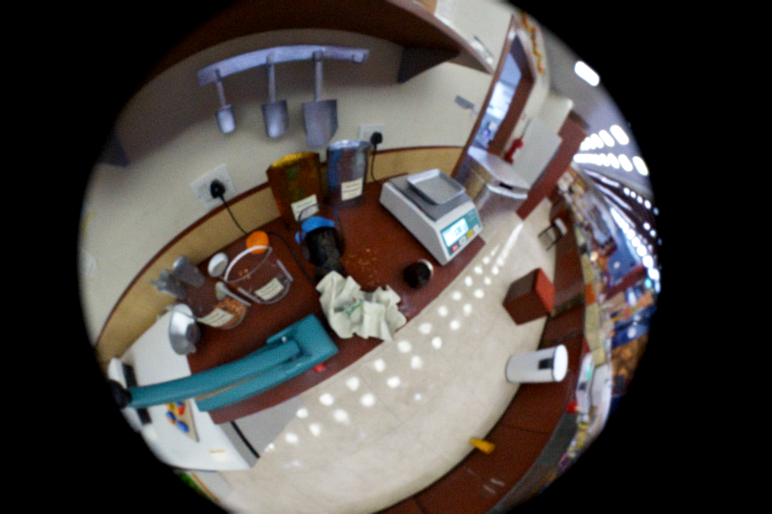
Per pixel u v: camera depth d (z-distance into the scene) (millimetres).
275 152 325
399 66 257
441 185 506
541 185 1694
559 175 1273
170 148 113
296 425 700
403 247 481
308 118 292
